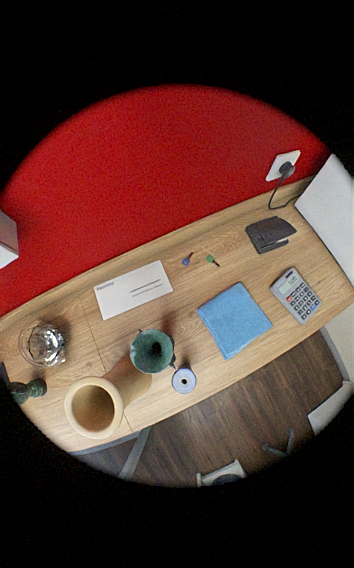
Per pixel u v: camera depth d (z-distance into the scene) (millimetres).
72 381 458
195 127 256
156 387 453
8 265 317
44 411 433
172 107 212
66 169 225
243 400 1218
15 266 331
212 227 566
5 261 221
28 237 291
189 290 521
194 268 539
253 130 302
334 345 1226
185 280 529
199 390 449
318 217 518
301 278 505
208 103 223
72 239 355
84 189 270
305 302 489
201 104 221
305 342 1313
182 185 367
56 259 382
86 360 473
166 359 292
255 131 306
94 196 291
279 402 1203
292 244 554
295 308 482
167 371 463
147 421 430
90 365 470
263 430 1153
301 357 1284
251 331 478
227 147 320
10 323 483
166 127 238
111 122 198
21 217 249
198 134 270
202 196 430
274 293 506
